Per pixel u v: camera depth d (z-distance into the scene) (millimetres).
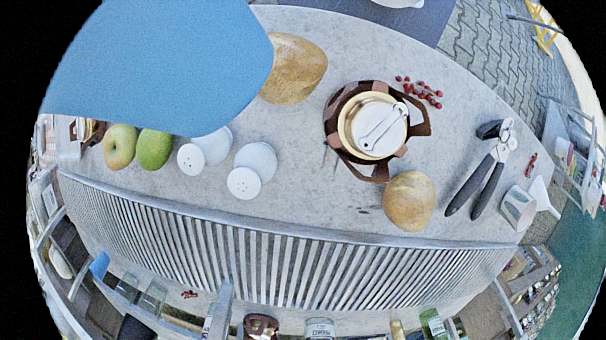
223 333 239
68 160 159
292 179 259
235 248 313
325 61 147
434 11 242
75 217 239
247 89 51
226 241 305
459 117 219
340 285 336
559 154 748
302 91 167
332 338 402
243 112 211
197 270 316
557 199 1434
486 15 493
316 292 384
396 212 224
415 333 2645
